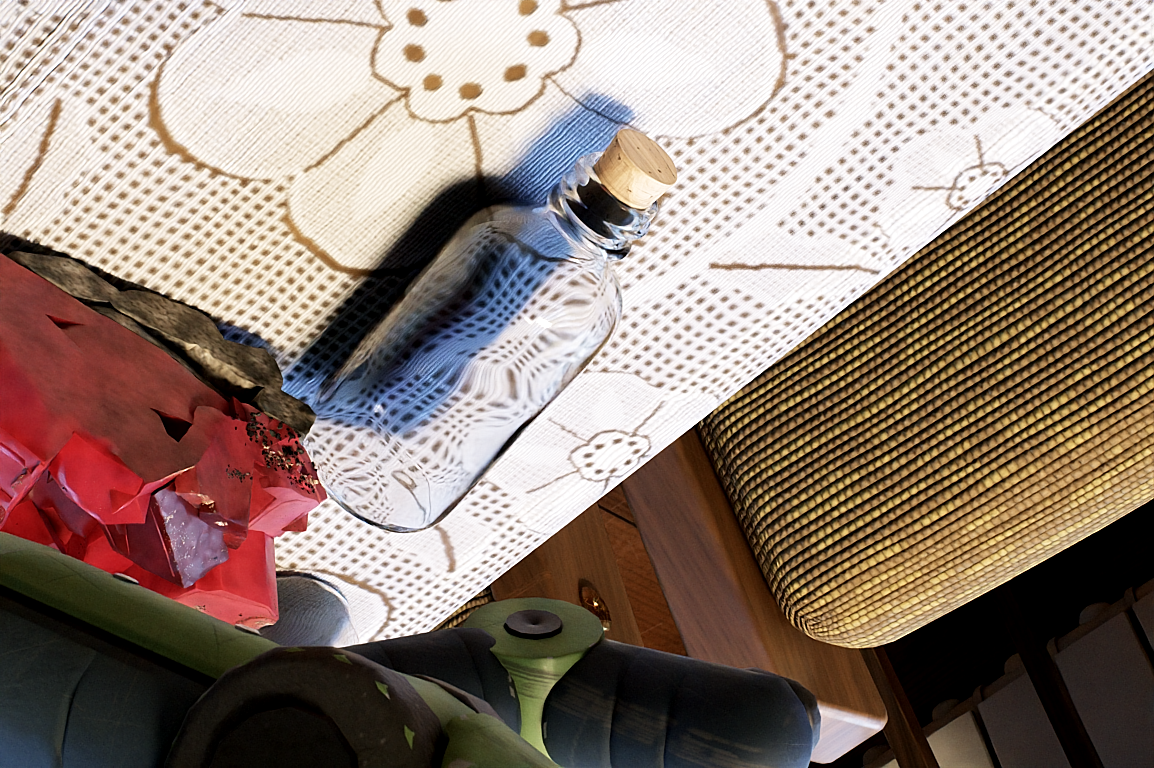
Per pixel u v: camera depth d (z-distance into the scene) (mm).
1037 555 532
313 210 415
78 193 400
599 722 195
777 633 545
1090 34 422
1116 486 517
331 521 487
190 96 388
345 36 385
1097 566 1781
